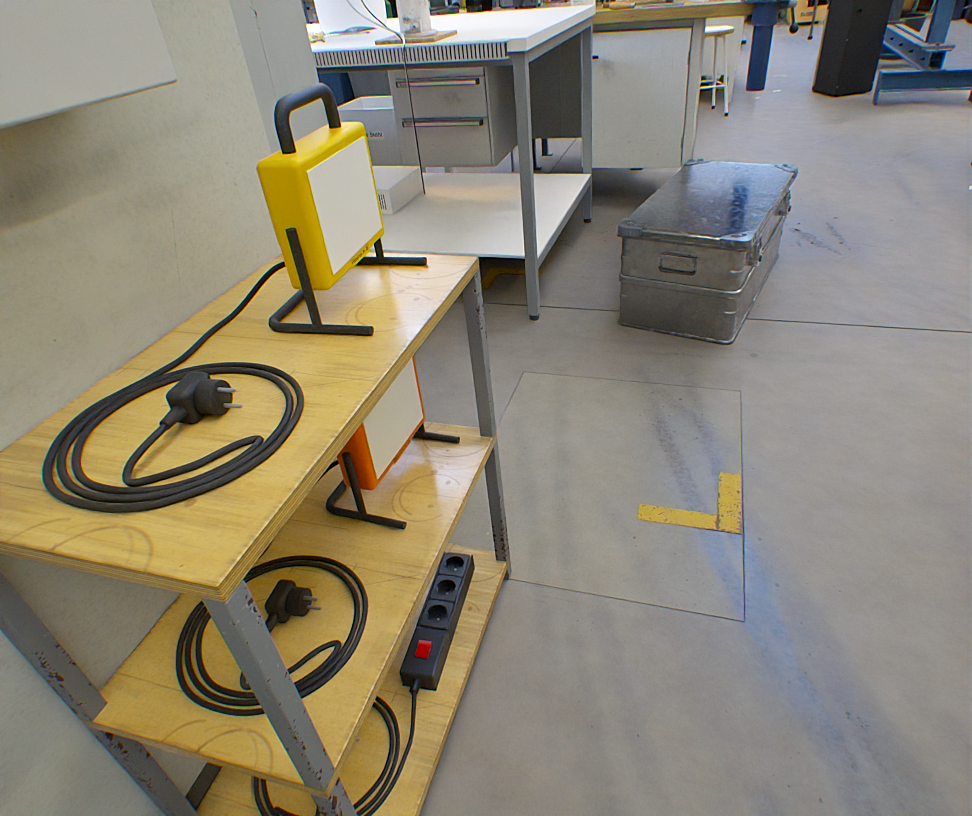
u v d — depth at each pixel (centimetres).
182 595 87.4
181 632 81.6
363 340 75.1
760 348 200.2
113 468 58.6
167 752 88.8
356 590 85.8
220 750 69.3
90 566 50.0
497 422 178.9
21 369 63.8
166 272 79.9
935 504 141.6
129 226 74.1
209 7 82.2
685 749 102.8
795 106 470.1
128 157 73.0
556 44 208.8
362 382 67.5
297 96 69.2
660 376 191.6
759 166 239.8
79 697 71.2
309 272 73.9
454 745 106.2
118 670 78.5
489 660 118.5
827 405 173.8
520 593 130.4
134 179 74.1
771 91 520.8
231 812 94.6
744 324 213.3
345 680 75.0
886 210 287.5
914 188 308.1
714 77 469.0
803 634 118.0
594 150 302.1
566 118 354.6
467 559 125.7
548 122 358.5
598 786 99.3
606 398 184.4
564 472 159.6
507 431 175.2
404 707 106.0
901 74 443.0
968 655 112.2
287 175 67.3
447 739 107.1
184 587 47.7
